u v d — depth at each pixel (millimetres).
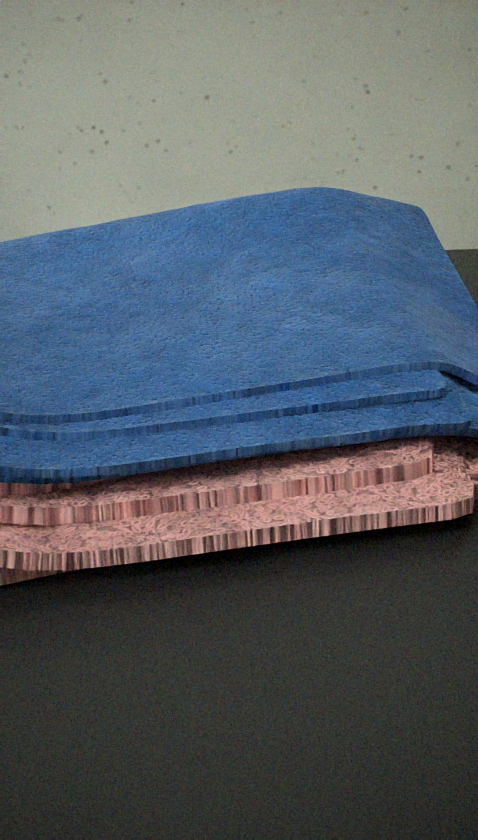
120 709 378
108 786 356
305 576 417
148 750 365
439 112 656
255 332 470
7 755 367
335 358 454
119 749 366
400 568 417
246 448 429
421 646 390
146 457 426
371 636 394
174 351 464
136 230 531
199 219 532
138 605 411
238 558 425
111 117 662
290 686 381
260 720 371
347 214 531
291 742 365
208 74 654
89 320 483
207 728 370
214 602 410
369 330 466
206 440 431
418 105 655
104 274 509
